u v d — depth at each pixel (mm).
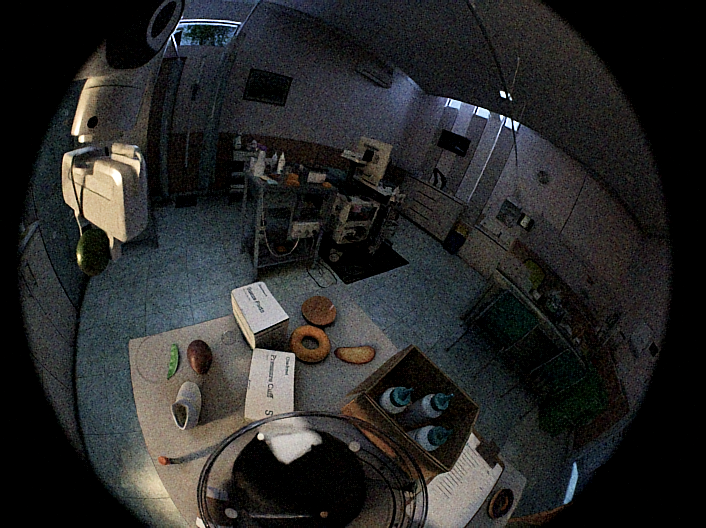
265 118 2315
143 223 126
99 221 87
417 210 4130
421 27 964
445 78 1998
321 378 413
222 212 2258
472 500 161
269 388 303
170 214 1853
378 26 1190
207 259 1549
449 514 141
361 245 2198
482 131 2882
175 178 1985
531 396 1218
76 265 500
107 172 70
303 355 417
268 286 1572
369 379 334
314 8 928
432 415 286
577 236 1868
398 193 1869
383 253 2653
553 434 709
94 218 83
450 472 246
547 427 802
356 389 317
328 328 538
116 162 76
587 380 617
